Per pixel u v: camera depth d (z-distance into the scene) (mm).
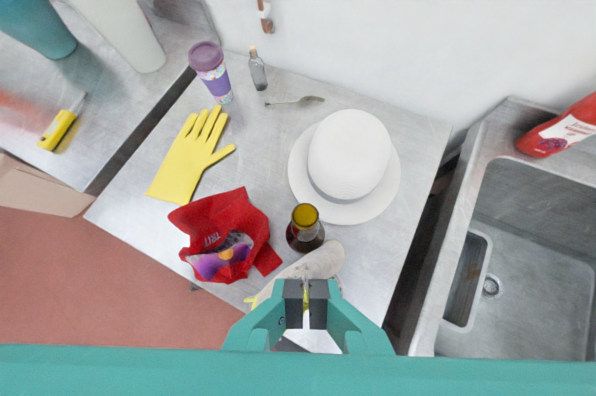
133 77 578
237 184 462
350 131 370
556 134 386
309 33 498
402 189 438
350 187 361
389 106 502
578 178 425
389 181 438
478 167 444
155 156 496
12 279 1349
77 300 1287
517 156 446
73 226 1436
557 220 537
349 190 370
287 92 532
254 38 580
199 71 429
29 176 1119
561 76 365
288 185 455
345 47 489
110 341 1208
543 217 550
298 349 1133
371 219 422
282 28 518
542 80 381
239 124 510
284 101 524
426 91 494
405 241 406
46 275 1344
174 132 514
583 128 357
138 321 1231
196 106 535
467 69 418
